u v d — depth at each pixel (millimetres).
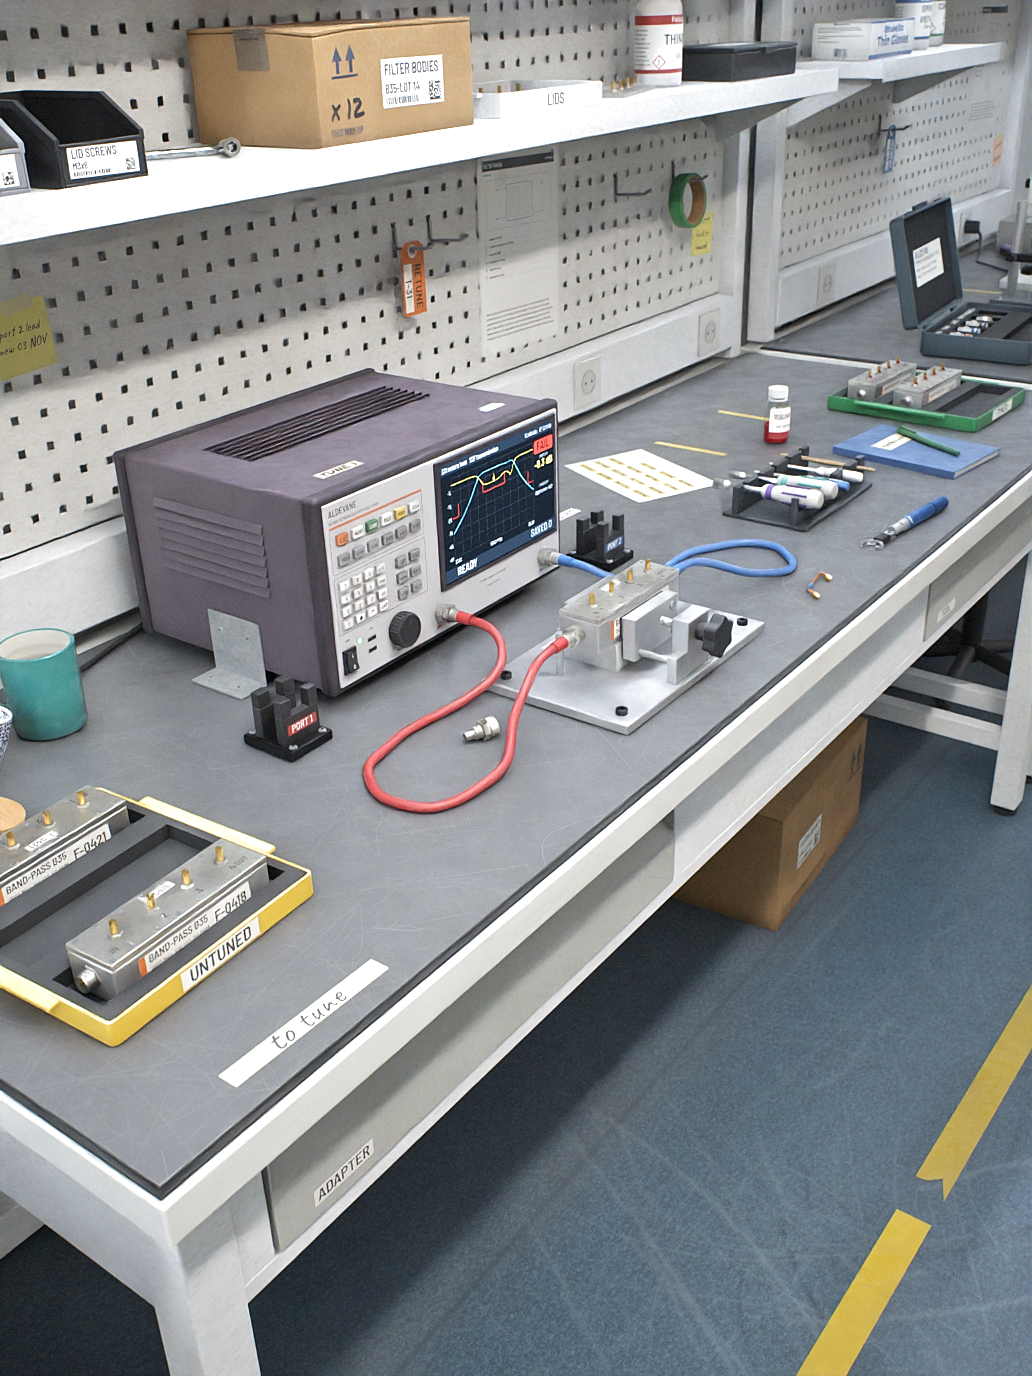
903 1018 2236
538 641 1588
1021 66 3648
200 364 1684
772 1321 1742
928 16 2799
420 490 1463
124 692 1507
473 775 1325
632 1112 2070
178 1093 955
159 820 1228
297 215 1748
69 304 1512
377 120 1533
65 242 1489
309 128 1472
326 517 1355
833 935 2434
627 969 2369
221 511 1436
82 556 1567
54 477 1608
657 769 1323
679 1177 1955
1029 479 2061
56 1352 1736
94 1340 1750
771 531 1875
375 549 1422
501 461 1563
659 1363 1694
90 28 1498
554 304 2246
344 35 1460
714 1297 1776
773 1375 1675
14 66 1390
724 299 2634
